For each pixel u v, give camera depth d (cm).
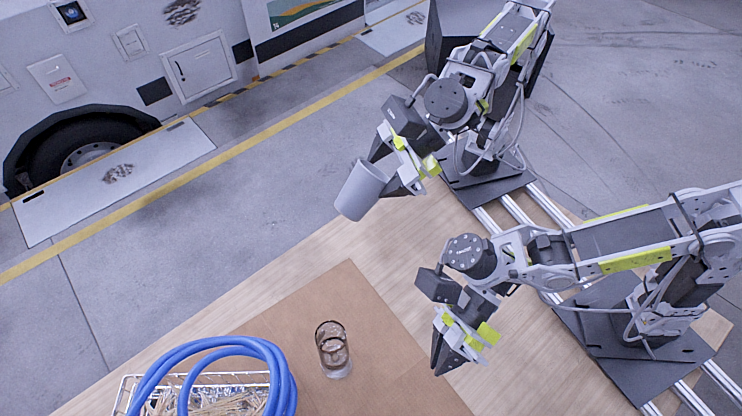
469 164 108.8
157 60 232.8
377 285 95.2
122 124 246.1
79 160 246.2
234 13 245.5
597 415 77.7
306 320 90.2
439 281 59.9
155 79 239.1
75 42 201.0
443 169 111.4
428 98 61.0
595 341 82.5
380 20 315.2
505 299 92.2
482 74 62.5
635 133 233.8
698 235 49.4
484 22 226.6
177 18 225.6
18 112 203.7
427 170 68.4
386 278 96.2
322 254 100.6
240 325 90.4
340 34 299.1
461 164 112.3
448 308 67.3
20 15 180.9
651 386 78.1
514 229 61.1
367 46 294.5
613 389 80.4
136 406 64.6
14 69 191.7
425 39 283.2
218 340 75.6
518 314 90.0
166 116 259.1
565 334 87.1
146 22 216.5
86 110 223.9
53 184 223.3
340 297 93.2
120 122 245.4
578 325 85.5
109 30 207.5
